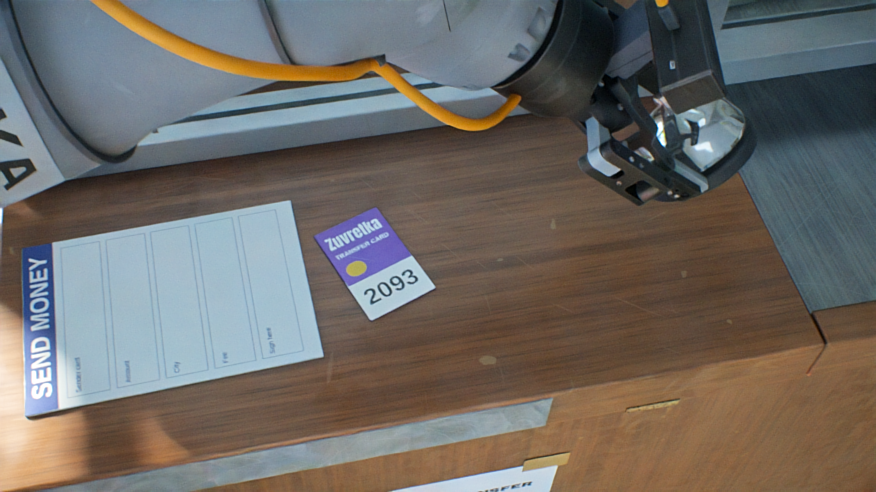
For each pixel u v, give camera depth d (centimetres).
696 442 89.1
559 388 68.2
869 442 98.7
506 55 54.2
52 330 70.1
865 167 86.3
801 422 90.3
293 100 79.1
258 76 40.1
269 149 79.7
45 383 67.7
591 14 57.8
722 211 77.1
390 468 80.1
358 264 73.6
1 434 65.8
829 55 84.2
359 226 75.6
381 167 79.2
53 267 73.1
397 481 82.5
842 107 90.3
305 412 67.0
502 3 52.1
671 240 75.4
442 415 67.2
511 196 77.7
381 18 44.9
